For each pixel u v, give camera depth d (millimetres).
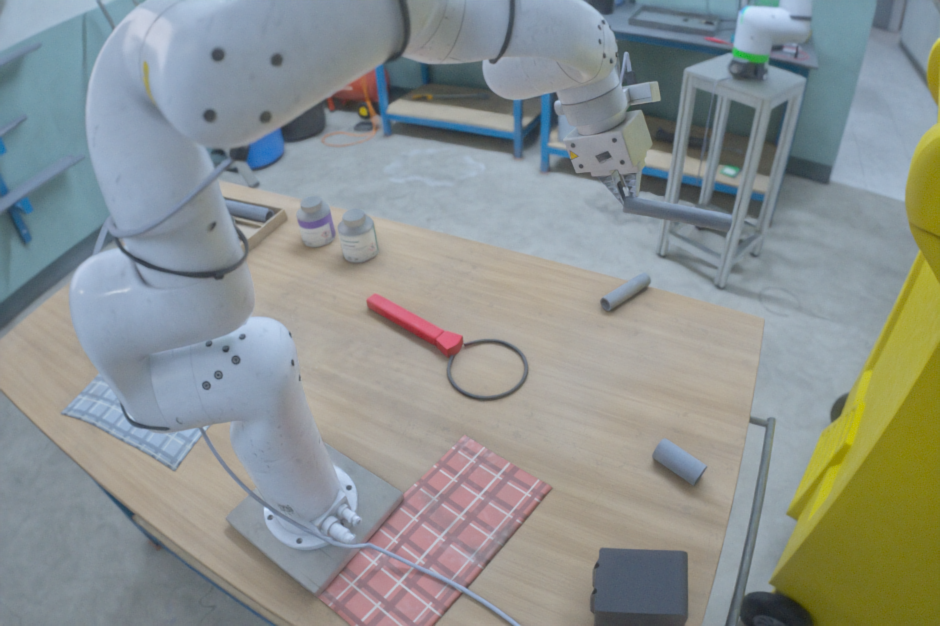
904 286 1265
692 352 903
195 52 259
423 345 941
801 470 1605
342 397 862
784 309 2166
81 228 2582
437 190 2956
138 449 786
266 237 1210
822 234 2563
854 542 916
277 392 496
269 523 669
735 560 1410
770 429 826
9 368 922
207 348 479
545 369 891
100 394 870
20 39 1945
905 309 1229
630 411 820
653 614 522
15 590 1314
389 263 1116
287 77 297
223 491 734
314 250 1162
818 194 2857
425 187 2986
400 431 811
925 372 675
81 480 1648
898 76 4695
